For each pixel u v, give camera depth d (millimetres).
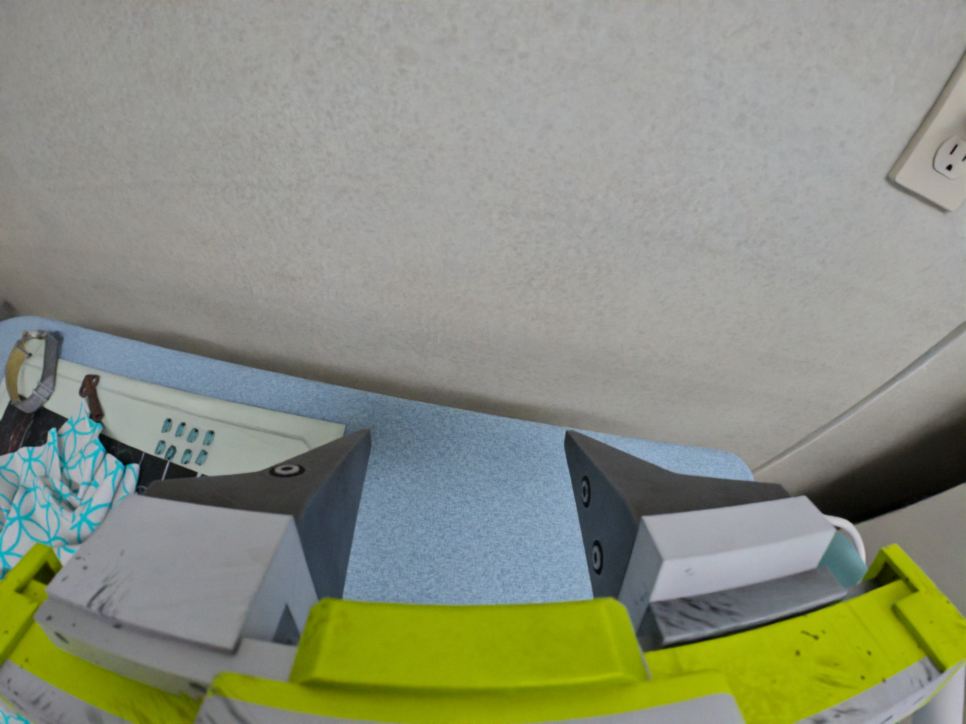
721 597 63
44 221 367
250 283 421
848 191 210
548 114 223
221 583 52
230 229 350
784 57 160
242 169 287
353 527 106
